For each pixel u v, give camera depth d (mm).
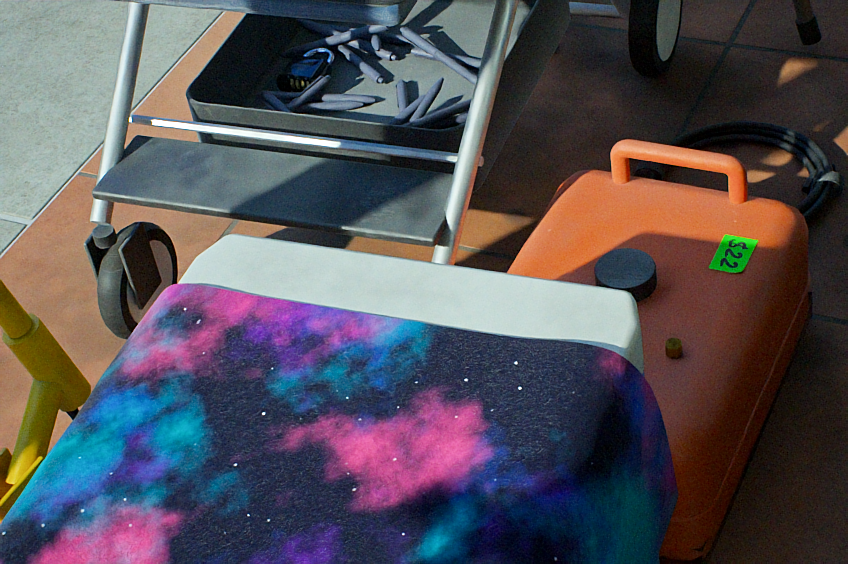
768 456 1604
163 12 2374
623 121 2030
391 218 1616
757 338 1523
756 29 2132
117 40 2336
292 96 1917
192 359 1218
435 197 1630
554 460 1091
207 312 1254
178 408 1184
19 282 1969
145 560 1084
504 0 1627
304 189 1670
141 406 1188
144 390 1199
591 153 1992
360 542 1069
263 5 1547
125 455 1155
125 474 1142
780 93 2026
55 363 1537
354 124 1731
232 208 1664
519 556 1037
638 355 1194
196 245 1972
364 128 1730
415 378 1172
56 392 1548
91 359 1850
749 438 1555
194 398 1189
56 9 2424
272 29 1980
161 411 1183
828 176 1856
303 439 1144
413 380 1171
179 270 1942
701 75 2076
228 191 1686
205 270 1300
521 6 2000
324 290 1261
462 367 1174
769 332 1548
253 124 1785
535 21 1845
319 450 1134
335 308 1245
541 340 1178
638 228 1624
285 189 1675
